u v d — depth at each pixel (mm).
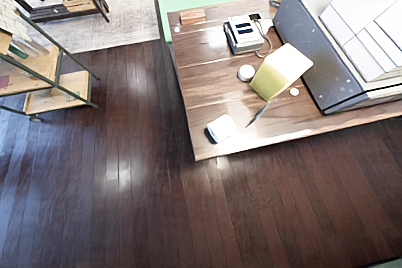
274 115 372
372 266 955
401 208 1080
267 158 1222
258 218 1074
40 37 1757
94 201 1132
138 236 1049
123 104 1424
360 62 274
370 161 1199
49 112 1408
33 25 928
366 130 1290
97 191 1157
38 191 1165
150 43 1697
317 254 995
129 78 1530
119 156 1250
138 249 1022
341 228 1044
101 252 1020
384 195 1111
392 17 223
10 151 1282
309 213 1079
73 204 1128
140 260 1001
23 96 1477
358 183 1143
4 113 1413
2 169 1229
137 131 1325
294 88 398
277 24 455
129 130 1330
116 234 1055
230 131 310
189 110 381
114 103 1430
